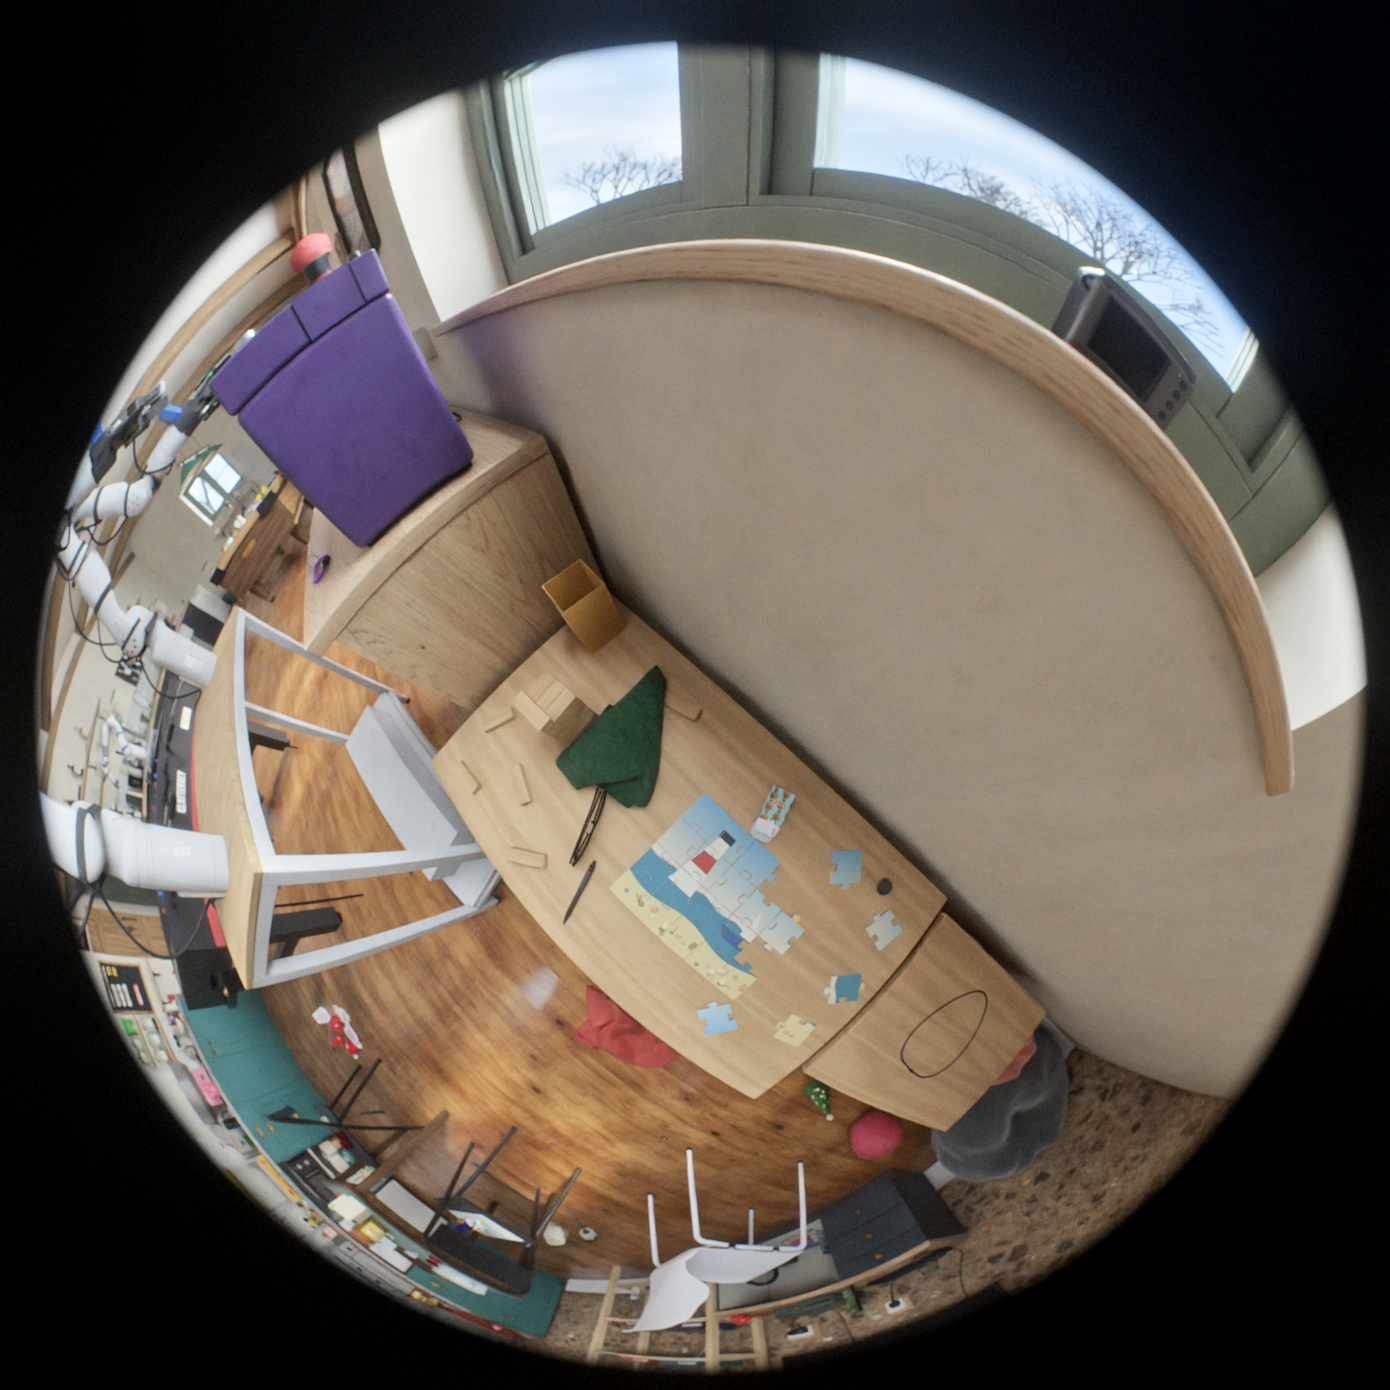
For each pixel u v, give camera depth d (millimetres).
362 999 634
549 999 751
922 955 418
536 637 617
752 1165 475
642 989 422
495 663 568
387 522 262
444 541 328
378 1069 486
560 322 162
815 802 518
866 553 197
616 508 409
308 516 1961
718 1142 538
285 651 1237
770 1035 388
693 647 629
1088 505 64
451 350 275
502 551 417
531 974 778
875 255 71
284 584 1525
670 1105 613
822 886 474
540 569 504
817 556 234
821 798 520
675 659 603
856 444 139
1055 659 126
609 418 256
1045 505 83
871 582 212
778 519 233
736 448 201
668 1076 662
